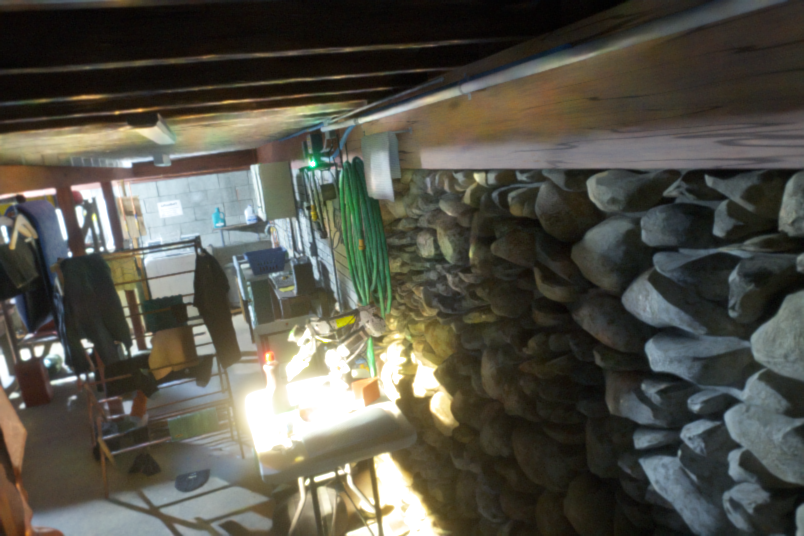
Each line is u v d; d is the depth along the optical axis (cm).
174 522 326.7
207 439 421.9
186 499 348.1
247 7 105.3
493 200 160.5
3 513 212.4
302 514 277.3
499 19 121.4
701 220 98.2
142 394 370.2
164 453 408.6
